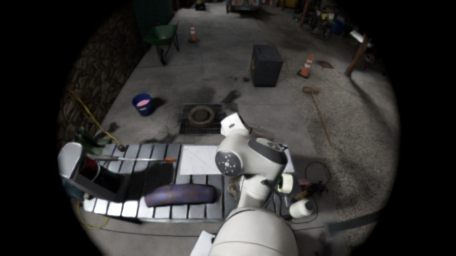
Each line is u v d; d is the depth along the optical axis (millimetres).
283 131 2188
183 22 4924
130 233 1362
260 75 2595
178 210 828
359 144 2104
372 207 1552
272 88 2778
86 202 802
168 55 3413
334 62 3624
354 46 4645
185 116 2289
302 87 2850
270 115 2367
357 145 2091
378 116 2508
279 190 885
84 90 1776
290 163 1025
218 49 3641
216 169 980
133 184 898
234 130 447
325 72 3266
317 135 2171
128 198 846
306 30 5020
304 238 1396
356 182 1750
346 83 3067
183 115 2299
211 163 1004
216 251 152
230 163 336
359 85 3075
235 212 201
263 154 348
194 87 2710
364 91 2953
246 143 375
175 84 2747
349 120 2391
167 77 2875
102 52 2047
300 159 1927
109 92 2320
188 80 2830
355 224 1091
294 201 805
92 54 1832
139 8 2819
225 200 872
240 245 144
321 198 1636
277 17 5785
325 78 3110
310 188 636
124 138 2014
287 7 7308
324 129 2245
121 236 1328
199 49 3617
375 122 2406
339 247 1324
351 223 1139
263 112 2400
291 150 2003
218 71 3043
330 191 1684
